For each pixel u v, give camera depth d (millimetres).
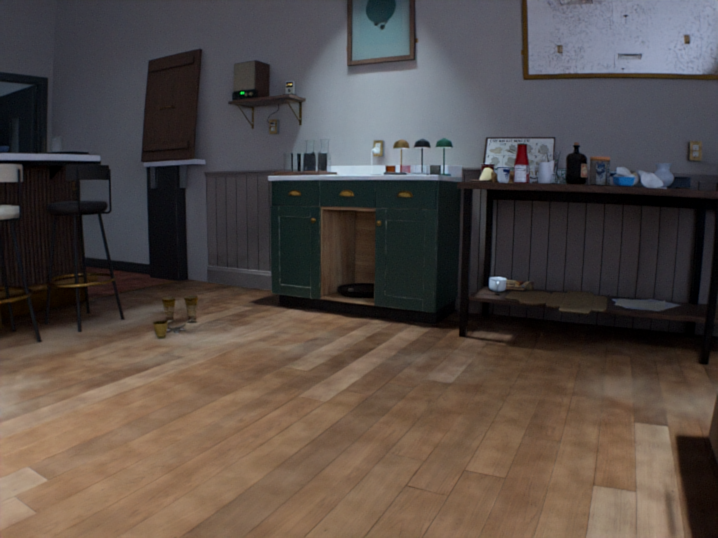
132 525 1176
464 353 2614
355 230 3817
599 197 2973
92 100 5075
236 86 3902
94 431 1669
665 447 1541
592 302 2819
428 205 3029
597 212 3047
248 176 4225
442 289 3213
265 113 4074
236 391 2095
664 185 2538
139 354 2524
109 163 5036
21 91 5433
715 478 1316
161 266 4665
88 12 4997
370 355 2587
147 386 2110
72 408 1840
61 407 1840
